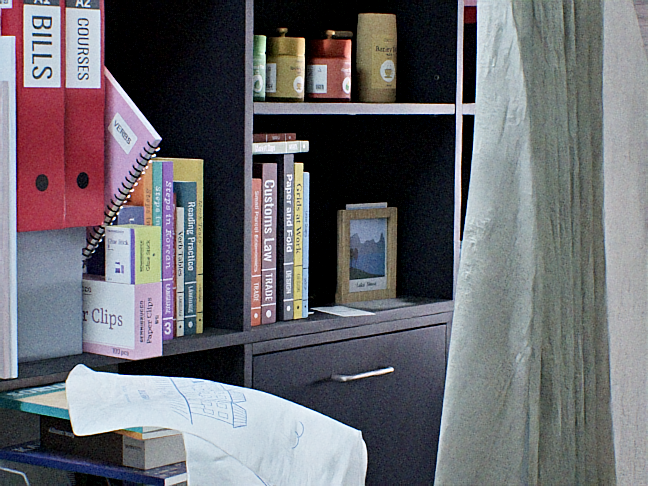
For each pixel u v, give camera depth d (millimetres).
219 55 2452
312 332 2578
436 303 2831
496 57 1323
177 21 2504
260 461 1996
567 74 1416
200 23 2473
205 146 2482
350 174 3000
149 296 2193
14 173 2010
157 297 2205
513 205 1315
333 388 2627
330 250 3031
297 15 2916
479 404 1318
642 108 1461
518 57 1310
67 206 2112
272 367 2509
